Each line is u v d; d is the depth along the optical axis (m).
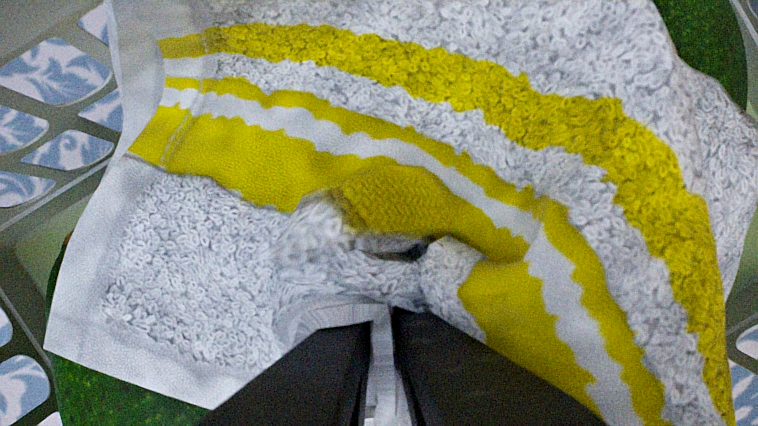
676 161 0.097
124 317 0.134
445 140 0.127
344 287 0.116
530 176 0.117
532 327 0.105
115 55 0.130
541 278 0.099
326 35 0.126
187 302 0.131
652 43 0.100
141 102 0.147
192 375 0.135
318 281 0.116
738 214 0.132
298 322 0.117
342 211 0.114
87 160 0.206
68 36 0.119
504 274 0.106
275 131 0.132
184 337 0.133
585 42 0.106
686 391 0.101
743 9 0.190
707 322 0.100
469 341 0.104
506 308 0.104
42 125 0.205
